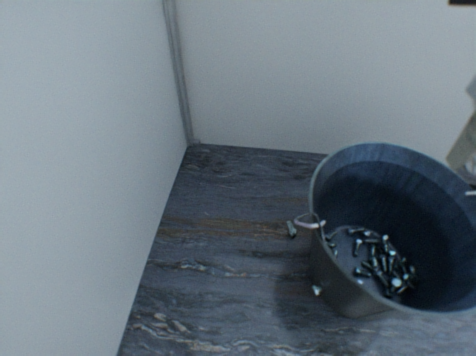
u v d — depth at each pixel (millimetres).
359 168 527
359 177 543
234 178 750
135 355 453
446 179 462
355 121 716
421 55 555
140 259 550
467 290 349
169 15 548
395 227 582
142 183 538
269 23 555
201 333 485
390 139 744
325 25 542
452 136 703
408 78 601
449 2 234
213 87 693
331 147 796
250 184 736
